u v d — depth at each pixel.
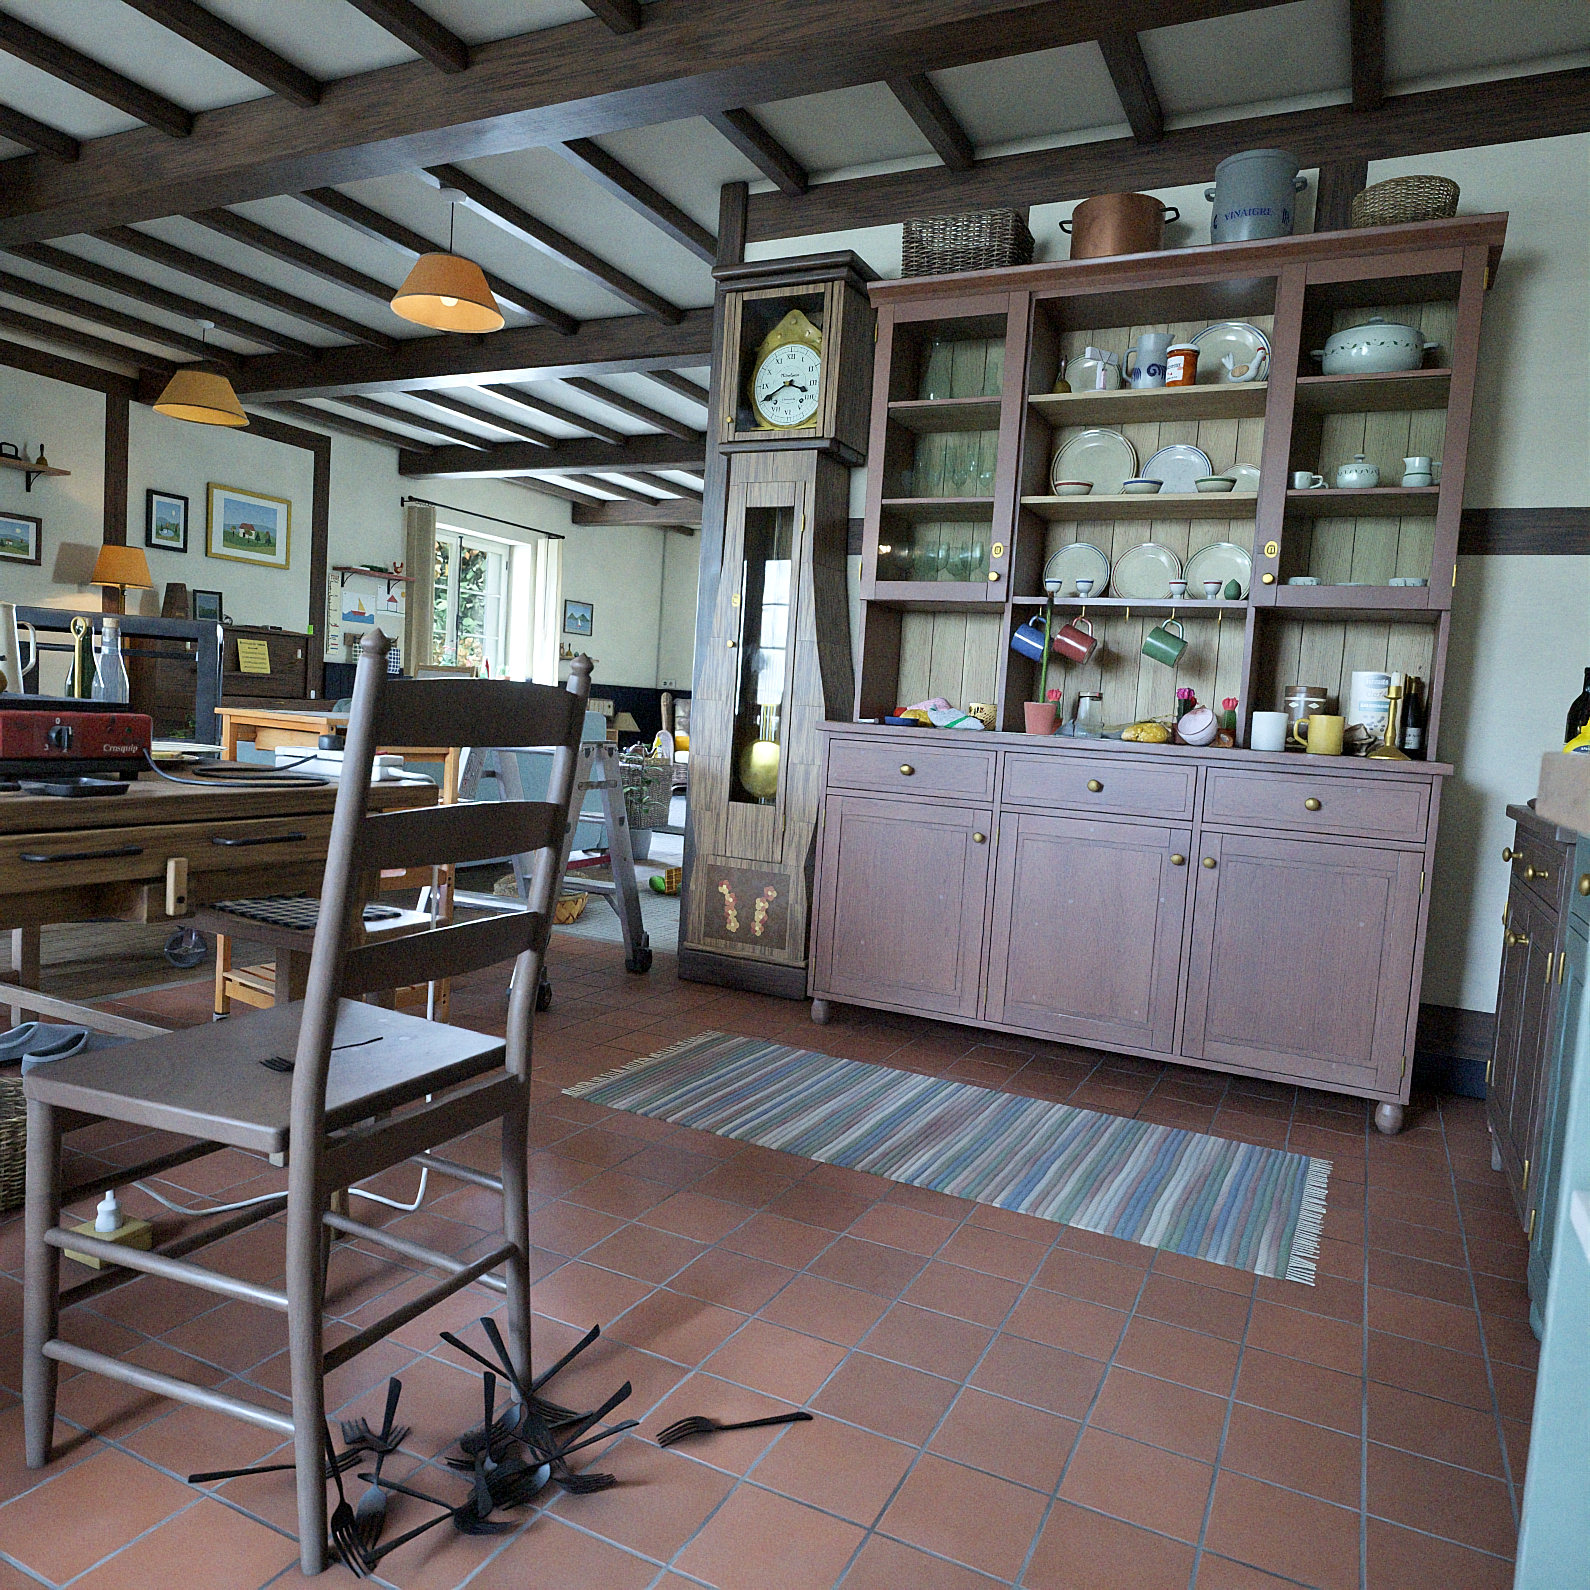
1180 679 3.358
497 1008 3.346
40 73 3.502
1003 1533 1.313
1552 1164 1.756
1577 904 1.756
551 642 10.174
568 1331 1.672
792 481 3.603
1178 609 3.145
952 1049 3.226
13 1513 1.246
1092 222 3.145
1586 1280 0.706
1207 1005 2.913
